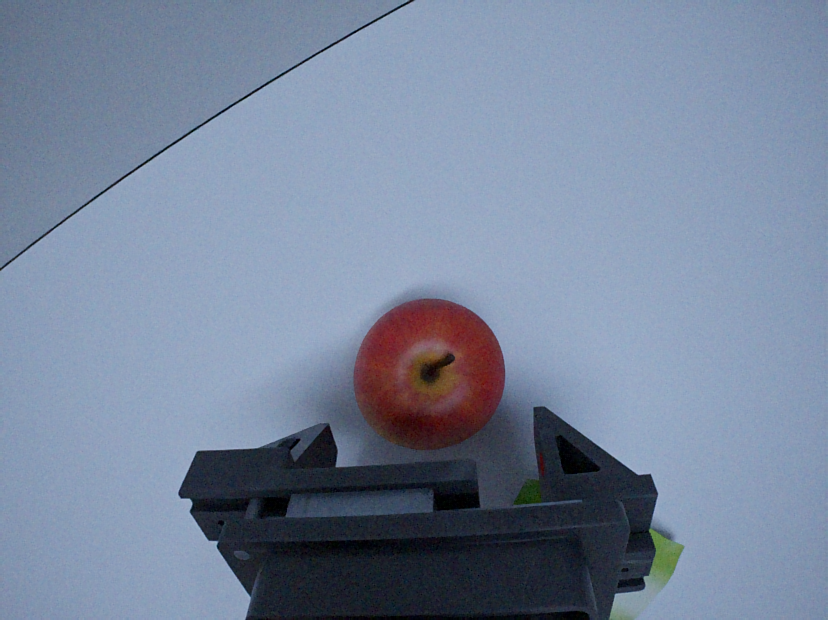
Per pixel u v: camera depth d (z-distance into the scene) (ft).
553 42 0.899
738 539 0.806
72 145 0.799
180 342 0.923
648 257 0.857
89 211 0.962
